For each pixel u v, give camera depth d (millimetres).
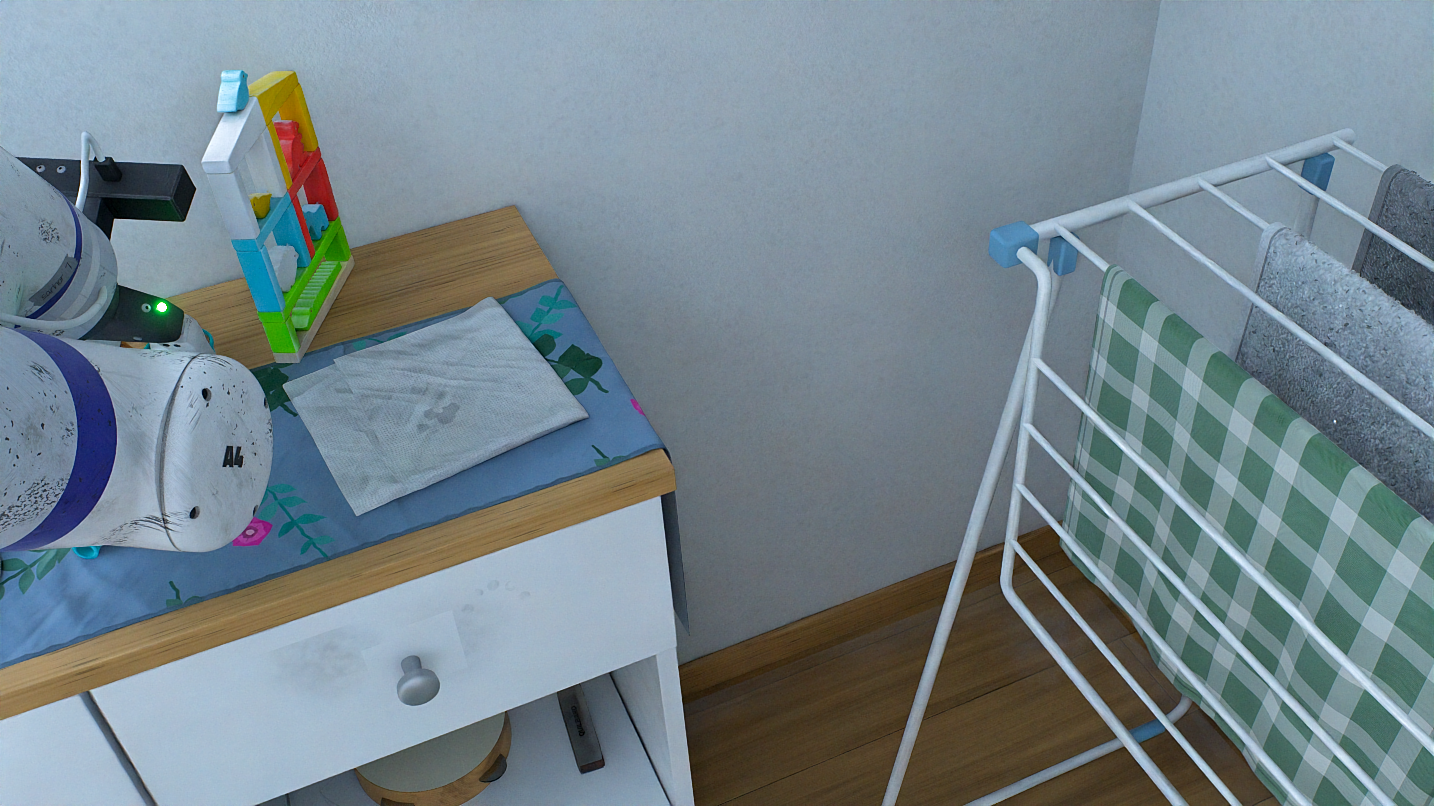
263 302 996
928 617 1828
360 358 1032
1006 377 1642
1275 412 786
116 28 979
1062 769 1613
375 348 1041
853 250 1411
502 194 1196
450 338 1044
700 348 1405
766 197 1321
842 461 1610
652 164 1243
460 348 1032
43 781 858
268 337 1019
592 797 1249
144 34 990
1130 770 1626
